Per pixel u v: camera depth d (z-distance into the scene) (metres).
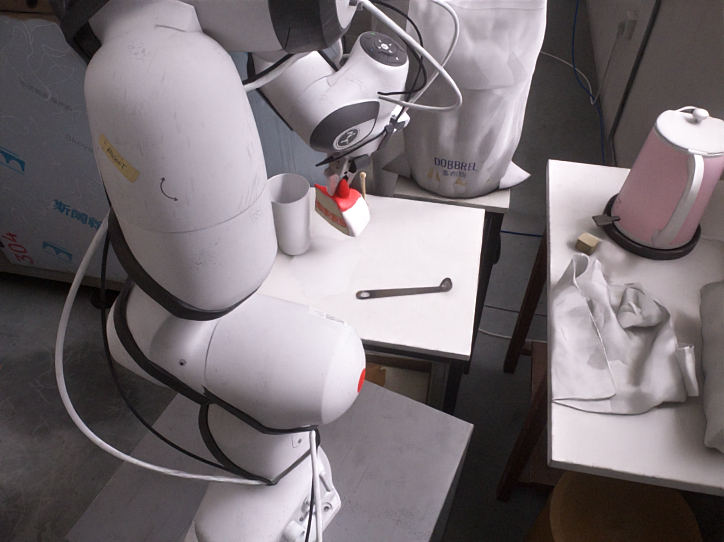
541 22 0.951
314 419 0.493
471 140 1.089
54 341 1.827
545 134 2.586
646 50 2.099
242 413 0.511
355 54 0.724
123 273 1.695
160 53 0.314
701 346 0.887
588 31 3.288
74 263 1.709
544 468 1.383
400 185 1.265
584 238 1.017
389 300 1.051
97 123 0.326
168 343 0.471
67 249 1.661
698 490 0.751
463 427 0.840
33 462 1.552
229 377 0.485
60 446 1.584
